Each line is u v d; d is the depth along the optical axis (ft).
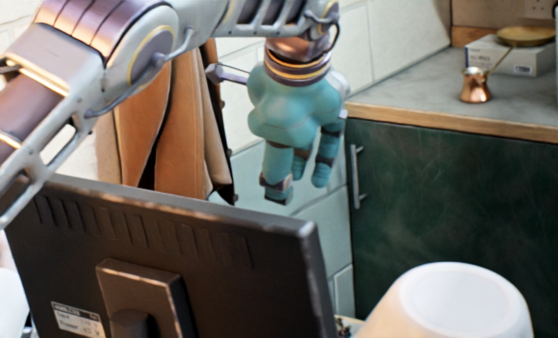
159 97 7.913
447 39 11.435
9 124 3.854
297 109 5.557
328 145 6.107
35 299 5.690
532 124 9.247
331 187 10.330
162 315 5.030
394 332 4.099
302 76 5.468
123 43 3.892
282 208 9.871
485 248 9.810
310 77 5.488
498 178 9.548
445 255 10.071
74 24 3.942
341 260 10.591
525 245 9.570
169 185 8.130
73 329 5.616
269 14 4.878
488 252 9.803
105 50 3.896
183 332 5.033
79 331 5.594
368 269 10.608
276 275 4.645
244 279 4.763
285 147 5.728
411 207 10.141
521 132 9.303
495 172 9.549
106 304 5.226
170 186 8.129
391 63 10.778
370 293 10.671
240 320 4.889
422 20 11.072
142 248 5.050
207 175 8.109
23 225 5.476
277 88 5.569
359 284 10.717
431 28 11.202
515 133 9.338
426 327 4.027
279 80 5.520
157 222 4.913
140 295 5.056
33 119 3.876
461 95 9.916
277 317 4.749
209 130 8.170
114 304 5.191
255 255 4.664
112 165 8.413
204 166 8.087
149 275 5.012
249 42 9.317
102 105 4.010
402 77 10.720
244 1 4.552
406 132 9.955
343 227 10.547
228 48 9.148
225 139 8.304
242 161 9.429
